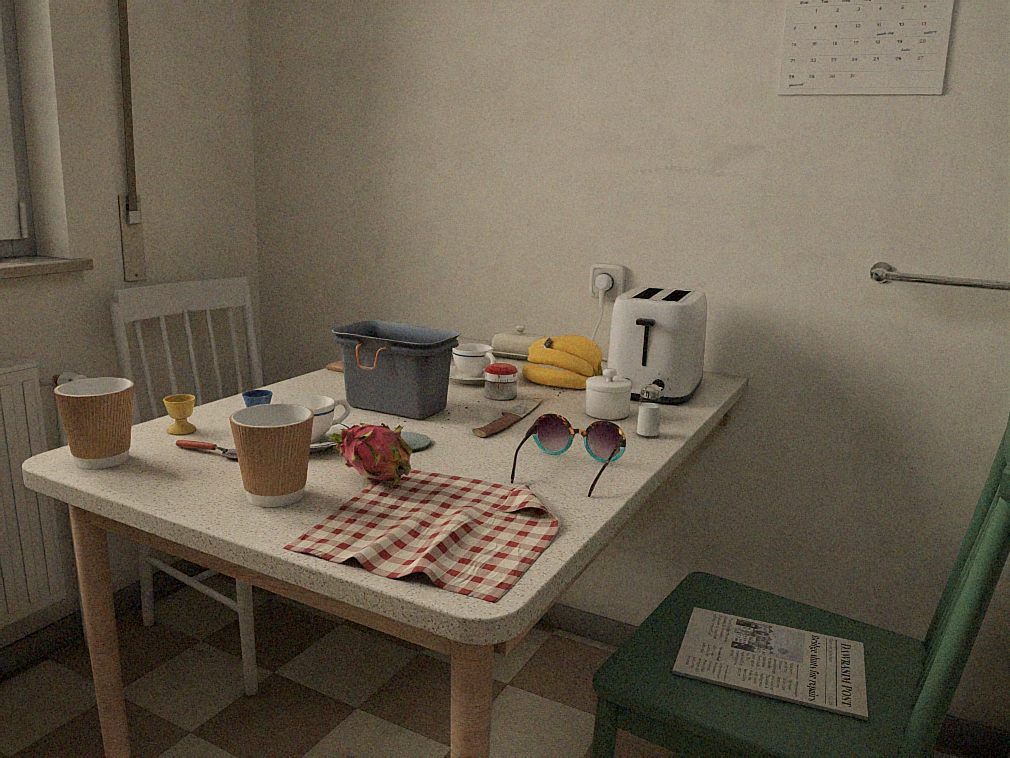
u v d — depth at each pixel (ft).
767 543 5.821
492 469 3.724
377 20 6.494
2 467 5.390
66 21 5.634
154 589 7.051
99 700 3.949
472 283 6.575
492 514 3.224
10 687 5.757
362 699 5.816
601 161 5.834
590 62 5.719
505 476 3.642
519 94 6.033
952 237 4.849
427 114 6.451
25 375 5.450
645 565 6.342
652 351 4.816
